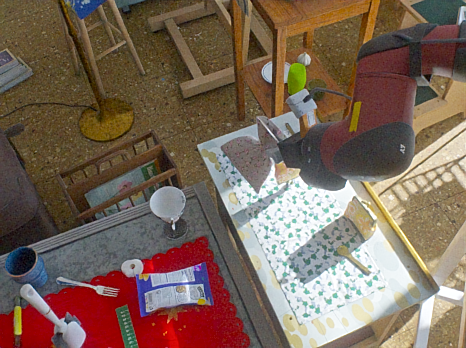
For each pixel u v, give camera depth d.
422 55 0.646
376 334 1.500
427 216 2.025
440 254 1.929
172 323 1.208
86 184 1.806
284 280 1.162
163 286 1.211
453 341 1.743
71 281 1.275
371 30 1.652
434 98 2.088
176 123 2.362
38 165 2.256
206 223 1.361
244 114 2.324
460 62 0.630
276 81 1.659
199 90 2.421
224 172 1.343
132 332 1.197
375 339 1.517
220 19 2.777
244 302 1.231
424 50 0.643
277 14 1.457
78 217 1.746
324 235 1.224
